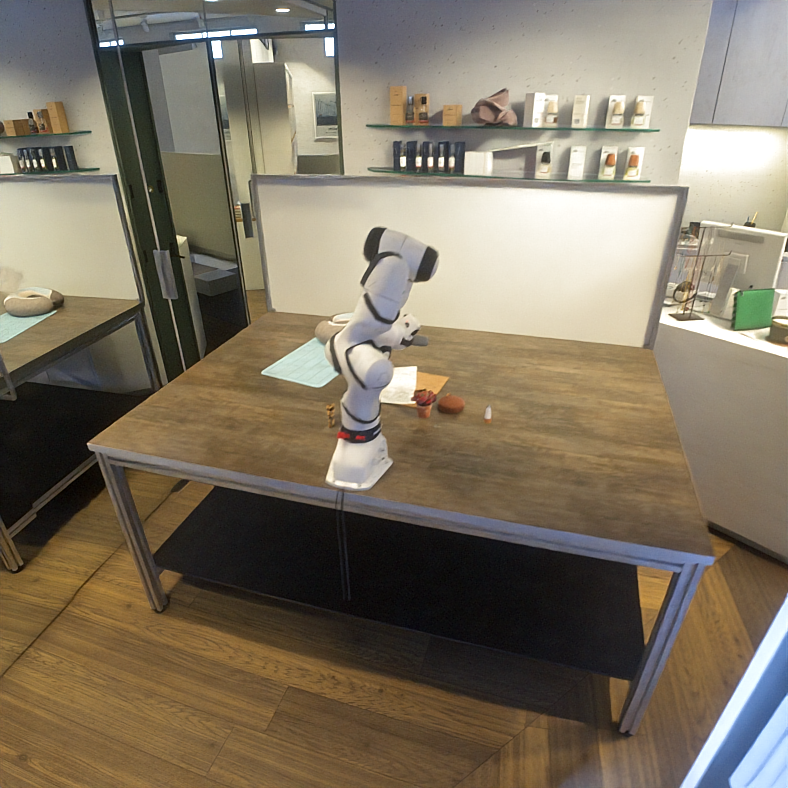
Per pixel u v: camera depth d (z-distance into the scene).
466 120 2.475
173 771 1.637
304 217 2.534
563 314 2.405
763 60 2.997
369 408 1.515
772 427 2.160
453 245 2.399
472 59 2.347
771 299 2.251
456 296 2.509
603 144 2.349
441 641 2.051
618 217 2.150
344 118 2.638
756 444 2.231
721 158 3.681
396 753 1.688
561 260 2.296
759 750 1.169
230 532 2.254
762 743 1.159
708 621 2.096
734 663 1.929
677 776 1.599
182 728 1.759
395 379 2.110
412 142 2.523
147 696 1.857
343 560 2.111
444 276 2.479
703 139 3.656
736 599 2.184
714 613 2.128
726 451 2.338
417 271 1.473
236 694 1.867
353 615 1.883
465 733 1.741
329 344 1.522
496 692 1.865
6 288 1.789
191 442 1.754
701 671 1.907
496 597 1.942
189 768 1.646
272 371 2.200
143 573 2.073
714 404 2.309
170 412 1.925
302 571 2.063
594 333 2.406
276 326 2.642
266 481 1.593
